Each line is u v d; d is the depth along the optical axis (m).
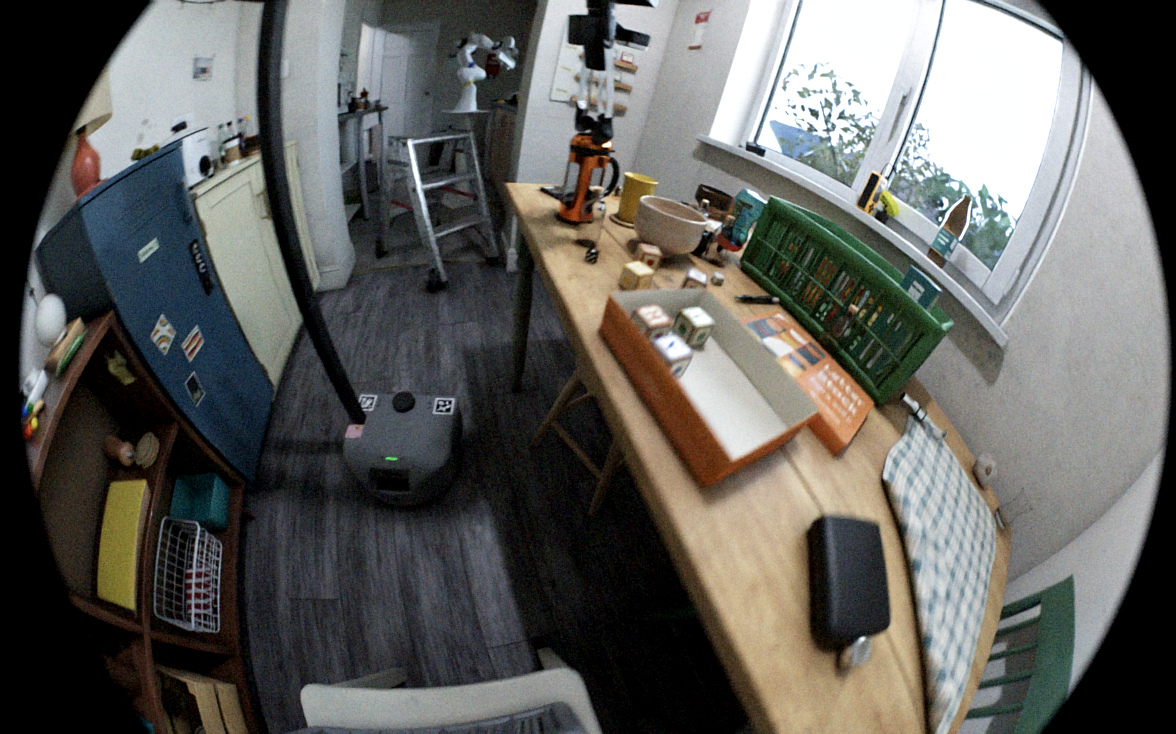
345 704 0.183
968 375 0.410
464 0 1.956
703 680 0.472
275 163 0.290
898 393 0.448
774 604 0.182
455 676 0.519
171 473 0.364
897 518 0.243
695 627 0.724
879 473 0.296
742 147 0.897
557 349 1.429
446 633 0.597
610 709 0.528
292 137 0.781
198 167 0.313
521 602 0.710
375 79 2.233
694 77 1.011
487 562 0.768
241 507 0.509
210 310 0.469
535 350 1.396
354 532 0.704
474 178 1.516
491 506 0.889
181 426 0.330
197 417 0.397
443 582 0.694
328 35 0.566
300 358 1.053
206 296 0.445
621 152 1.508
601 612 0.730
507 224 1.778
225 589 0.327
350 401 0.718
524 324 0.990
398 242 1.863
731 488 0.254
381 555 0.688
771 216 0.516
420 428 0.841
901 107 0.449
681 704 0.547
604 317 0.356
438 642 0.573
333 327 1.222
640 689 0.578
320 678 0.368
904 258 0.533
